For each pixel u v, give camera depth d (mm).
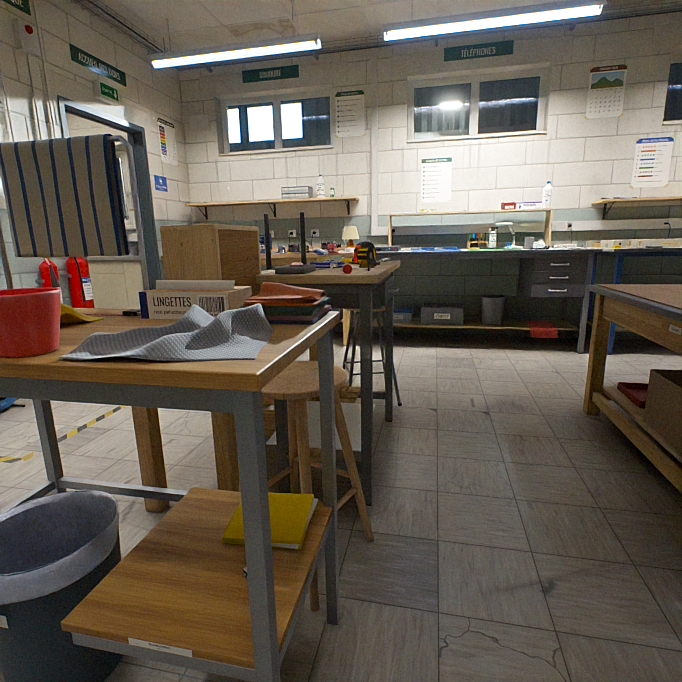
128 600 809
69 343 735
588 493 1727
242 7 3540
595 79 3850
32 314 635
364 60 4221
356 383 3115
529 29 3789
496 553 1410
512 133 4066
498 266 4376
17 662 915
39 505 1097
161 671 1045
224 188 4809
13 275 2889
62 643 931
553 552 1409
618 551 1407
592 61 3830
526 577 1308
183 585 842
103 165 992
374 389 2982
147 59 3774
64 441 2291
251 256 1579
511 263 4344
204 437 2301
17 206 1063
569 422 2386
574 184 4069
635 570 1326
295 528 973
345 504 1690
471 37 3984
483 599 1232
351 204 4552
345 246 4643
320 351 993
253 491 601
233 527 981
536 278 3704
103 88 3535
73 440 2300
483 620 1165
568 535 1487
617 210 4042
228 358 614
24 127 2937
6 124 2814
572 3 3047
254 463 591
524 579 1301
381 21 3817
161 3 3456
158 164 4355
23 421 2566
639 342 4112
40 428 1229
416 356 3795
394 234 4471
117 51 3760
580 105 3919
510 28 3762
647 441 1840
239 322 763
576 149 4003
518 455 2039
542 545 1442
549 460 1987
